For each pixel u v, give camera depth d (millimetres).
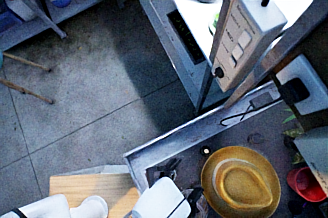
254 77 466
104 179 943
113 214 910
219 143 843
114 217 907
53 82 1870
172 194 465
